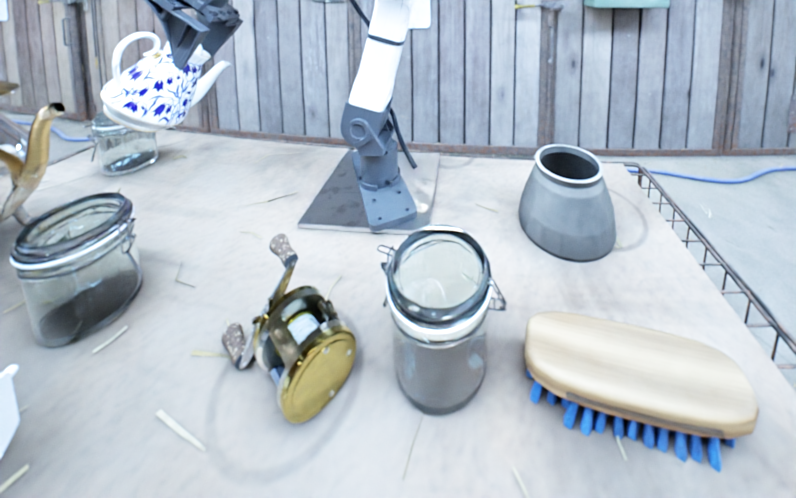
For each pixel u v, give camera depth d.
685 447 0.178
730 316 0.271
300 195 0.459
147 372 0.218
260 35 1.999
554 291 0.310
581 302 0.297
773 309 0.892
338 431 0.195
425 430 0.198
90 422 0.184
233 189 0.464
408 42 1.863
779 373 0.220
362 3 1.870
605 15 1.824
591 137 1.874
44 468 0.163
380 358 0.246
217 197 0.443
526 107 1.832
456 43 1.839
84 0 2.070
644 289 0.307
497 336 0.266
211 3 0.442
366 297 0.302
